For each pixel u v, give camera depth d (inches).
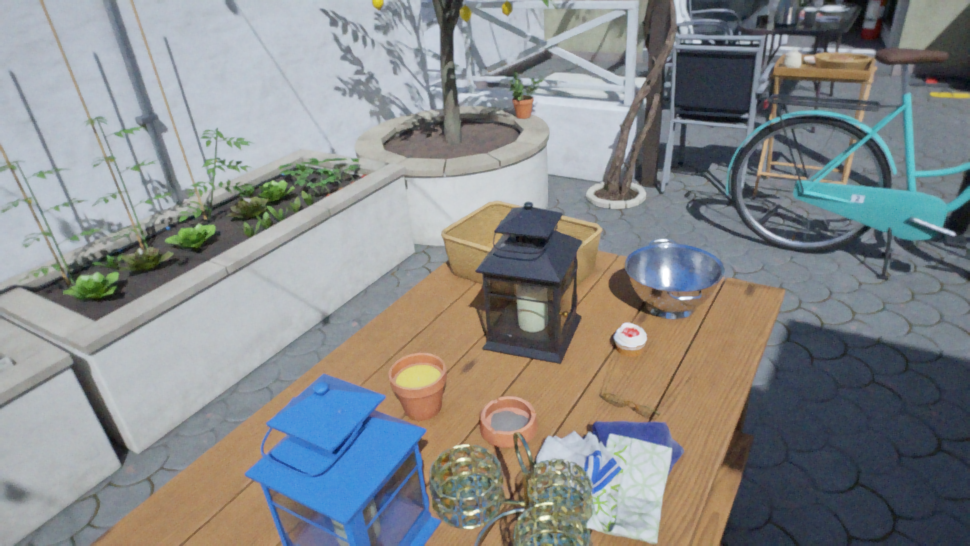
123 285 95.62
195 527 41.34
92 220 105.08
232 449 47.24
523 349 54.07
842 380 91.48
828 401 88.04
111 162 96.16
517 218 50.28
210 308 93.94
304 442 33.67
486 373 52.64
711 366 51.25
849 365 94.14
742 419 63.76
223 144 123.07
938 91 203.97
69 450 80.42
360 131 154.80
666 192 152.42
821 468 78.22
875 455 79.33
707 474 41.91
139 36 105.10
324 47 139.37
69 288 89.31
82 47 98.14
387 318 60.88
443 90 140.76
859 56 129.28
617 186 151.68
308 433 31.84
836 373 92.85
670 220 139.58
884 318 103.32
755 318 56.41
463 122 161.83
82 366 83.56
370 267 123.58
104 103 102.69
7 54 90.07
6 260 95.60
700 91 137.72
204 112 118.15
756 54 127.53
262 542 39.95
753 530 71.75
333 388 33.41
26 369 75.11
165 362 89.46
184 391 93.22
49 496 79.52
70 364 77.72
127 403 85.85
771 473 78.14
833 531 70.61
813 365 94.74
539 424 47.07
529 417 47.39
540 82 150.57
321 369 54.79
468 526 34.08
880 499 73.71
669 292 53.54
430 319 60.17
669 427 45.82
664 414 46.99
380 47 154.38
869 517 71.79
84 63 98.87
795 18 170.17
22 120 93.41
